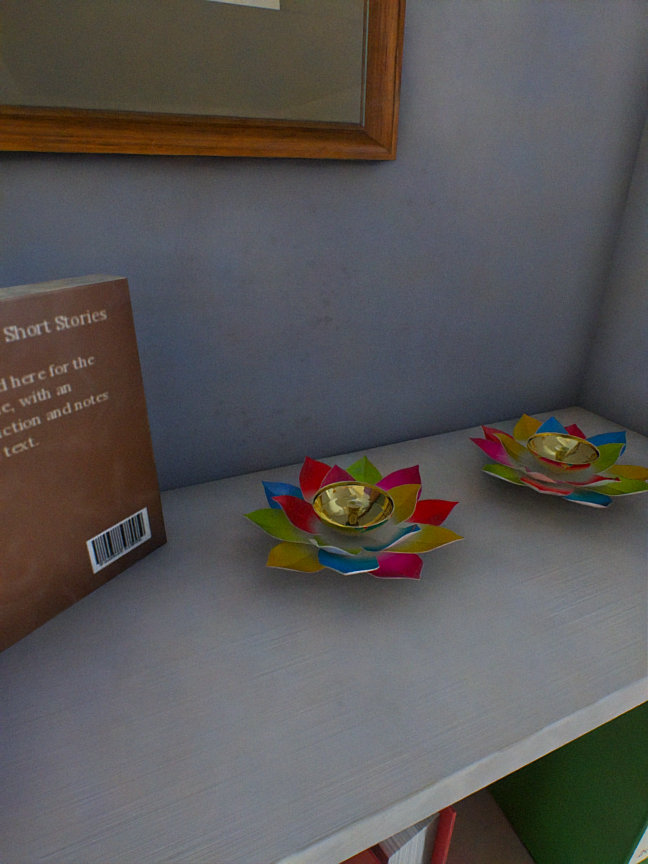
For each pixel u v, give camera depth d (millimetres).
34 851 186
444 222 410
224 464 418
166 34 285
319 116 335
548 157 424
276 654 265
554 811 465
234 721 232
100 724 230
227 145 311
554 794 462
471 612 292
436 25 347
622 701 252
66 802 201
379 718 234
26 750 219
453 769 214
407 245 405
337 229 377
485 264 442
